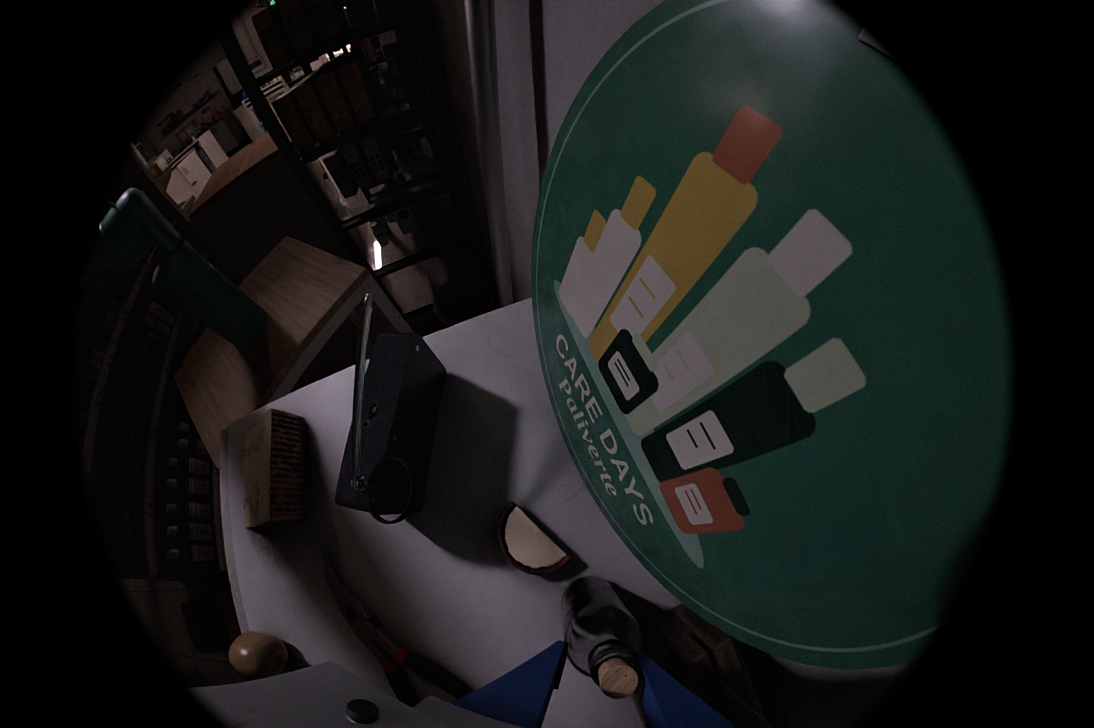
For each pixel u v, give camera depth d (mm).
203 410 344
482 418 226
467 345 254
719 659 99
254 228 971
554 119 182
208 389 361
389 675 136
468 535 190
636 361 119
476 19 125
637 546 150
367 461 148
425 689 140
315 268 462
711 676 96
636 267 104
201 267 275
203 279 281
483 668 149
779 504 68
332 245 1330
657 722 50
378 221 972
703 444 94
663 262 91
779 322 61
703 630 122
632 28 61
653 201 86
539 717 51
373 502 139
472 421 225
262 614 152
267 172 839
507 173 366
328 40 342
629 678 77
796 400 60
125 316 541
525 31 147
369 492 137
